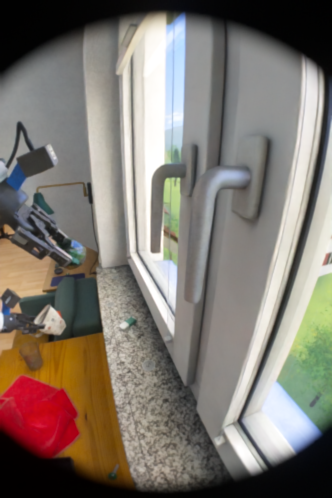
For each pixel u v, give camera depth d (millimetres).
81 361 807
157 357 536
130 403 422
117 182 859
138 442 350
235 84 205
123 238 961
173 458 324
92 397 672
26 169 285
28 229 324
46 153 285
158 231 293
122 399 429
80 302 1191
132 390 450
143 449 338
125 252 992
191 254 183
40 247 348
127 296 779
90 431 568
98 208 873
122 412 403
